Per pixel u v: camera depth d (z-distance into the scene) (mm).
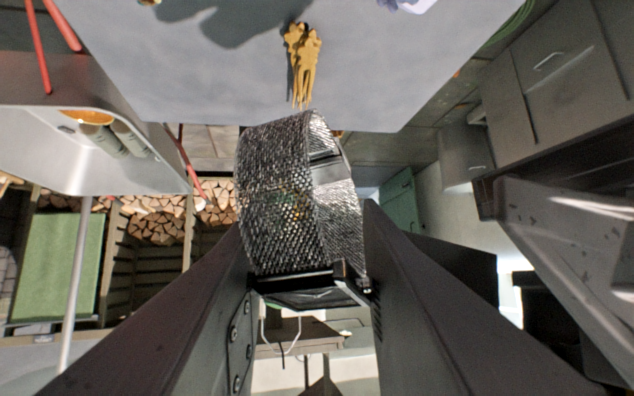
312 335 734
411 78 488
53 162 1300
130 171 1483
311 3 342
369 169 3165
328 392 702
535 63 1325
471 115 2080
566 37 1193
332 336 710
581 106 1150
